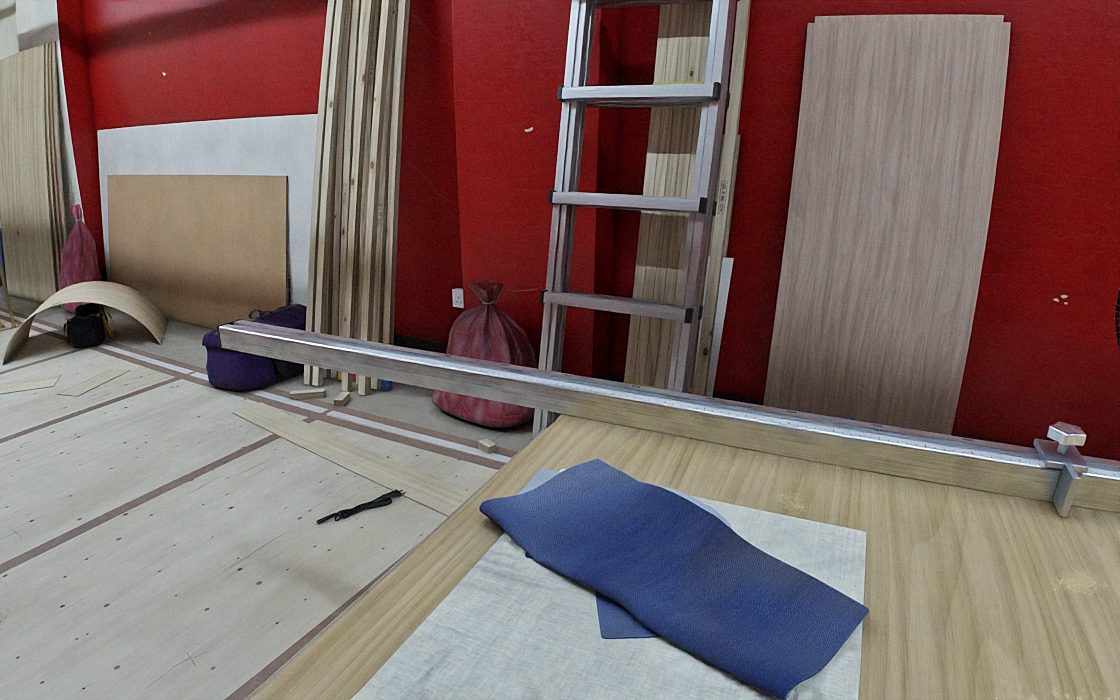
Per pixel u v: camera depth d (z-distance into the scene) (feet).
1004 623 1.544
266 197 10.618
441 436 7.631
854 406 6.782
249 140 10.649
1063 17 5.380
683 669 1.442
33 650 4.067
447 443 7.459
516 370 2.976
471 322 7.731
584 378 2.871
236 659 4.214
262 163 10.596
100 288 11.078
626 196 6.232
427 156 9.154
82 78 12.483
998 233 6.221
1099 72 5.375
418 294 9.995
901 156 6.215
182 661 4.151
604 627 1.568
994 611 1.590
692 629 1.504
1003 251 6.246
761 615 1.590
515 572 1.778
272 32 9.832
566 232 6.742
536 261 8.148
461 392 3.010
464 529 1.979
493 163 8.016
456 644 1.513
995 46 5.660
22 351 10.414
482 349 7.539
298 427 7.800
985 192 5.916
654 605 1.592
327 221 8.765
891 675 1.404
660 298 6.862
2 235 14.206
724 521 1.873
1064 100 5.596
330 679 1.394
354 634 1.536
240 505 6.108
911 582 1.725
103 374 9.403
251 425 7.847
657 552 1.804
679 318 6.120
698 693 1.373
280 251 10.639
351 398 8.727
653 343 6.971
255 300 11.113
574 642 1.526
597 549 1.842
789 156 6.958
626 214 8.029
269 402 8.536
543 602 1.661
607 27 7.044
